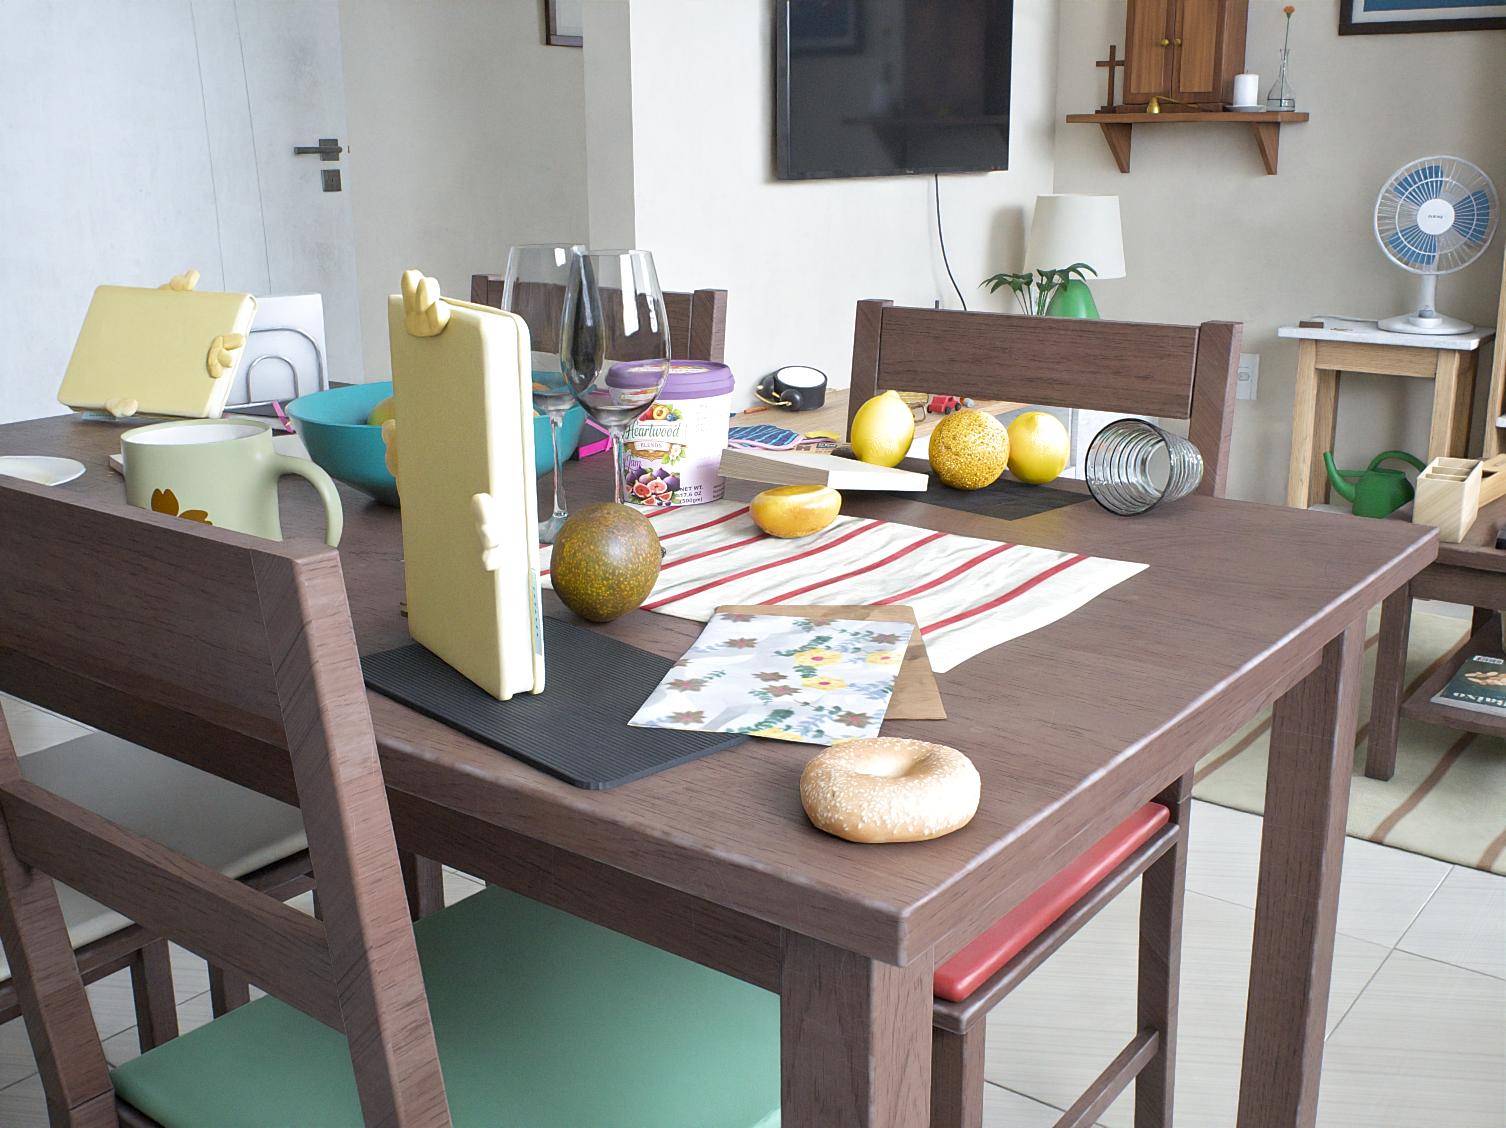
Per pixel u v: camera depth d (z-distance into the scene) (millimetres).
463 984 1197
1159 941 1557
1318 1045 1375
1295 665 1020
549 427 1324
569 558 991
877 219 3707
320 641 676
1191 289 4199
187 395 1771
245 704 741
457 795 812
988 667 947
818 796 719
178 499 1018
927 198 3868
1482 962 2095
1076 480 1457
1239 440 4207
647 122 3027
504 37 4243
